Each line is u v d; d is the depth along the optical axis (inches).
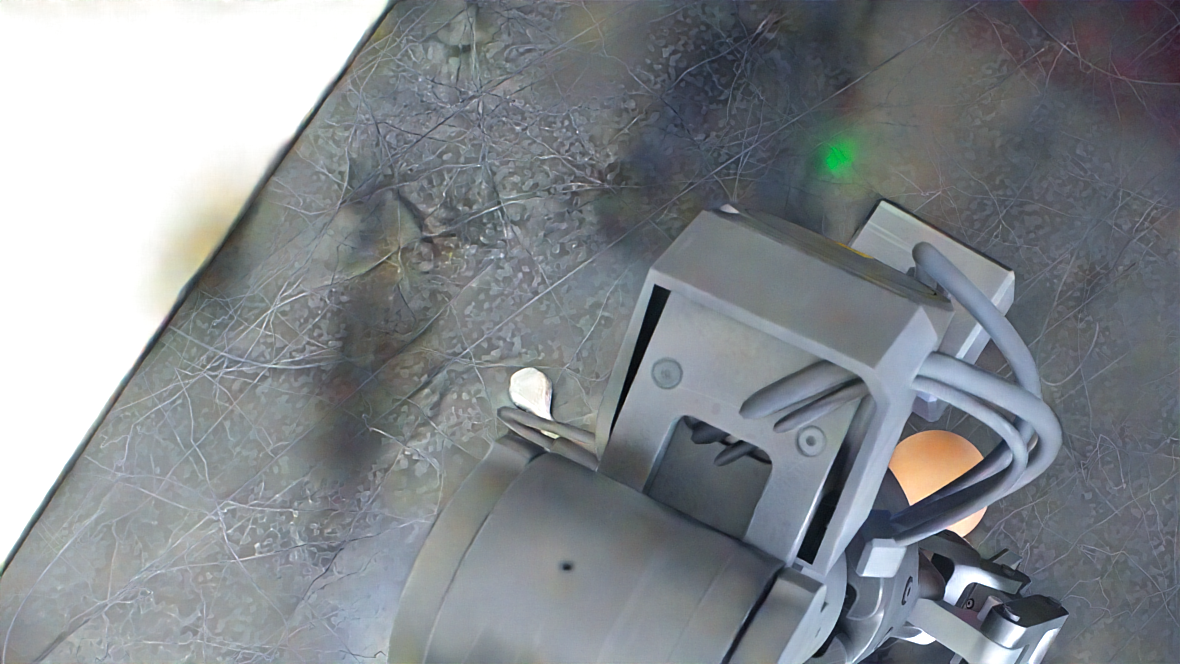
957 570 22.45
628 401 15.77
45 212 25.24
